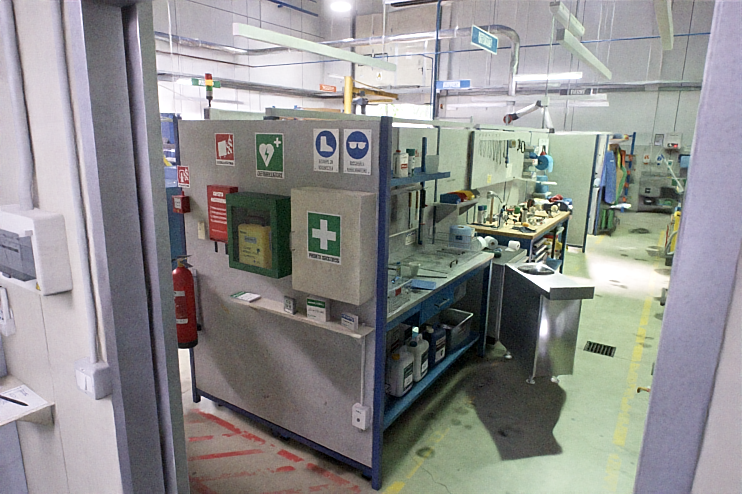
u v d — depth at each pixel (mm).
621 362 3971
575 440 2934
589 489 2525
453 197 4256
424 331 3432
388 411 2853
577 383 3618
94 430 1370
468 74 14170
